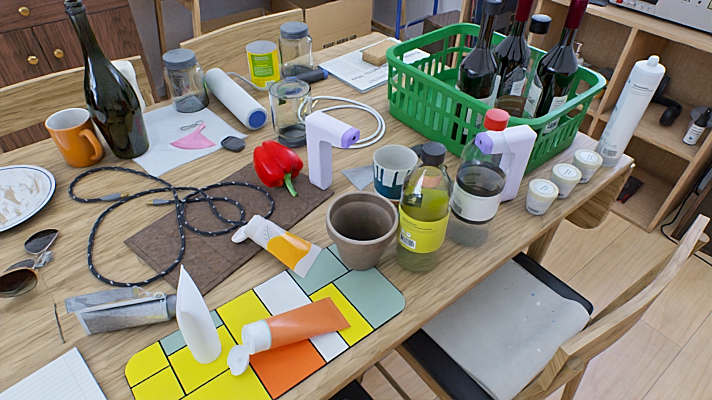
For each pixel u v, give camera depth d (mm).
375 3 3197
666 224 1862
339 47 1365
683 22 1512
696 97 1833
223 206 848
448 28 1110
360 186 898
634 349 1467
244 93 1052
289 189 865
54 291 710
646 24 1542
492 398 891
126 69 951
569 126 937
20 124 1128
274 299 700
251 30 1401
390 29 2846
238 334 655
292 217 829
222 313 681
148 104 1278
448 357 946
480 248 783
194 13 1913
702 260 1744
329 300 696
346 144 751
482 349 953
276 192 878
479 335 978
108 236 796
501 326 995
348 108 1113
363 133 1035
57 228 809
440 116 953
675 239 1823
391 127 1054
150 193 879
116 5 1845
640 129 1721
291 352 636
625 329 690
